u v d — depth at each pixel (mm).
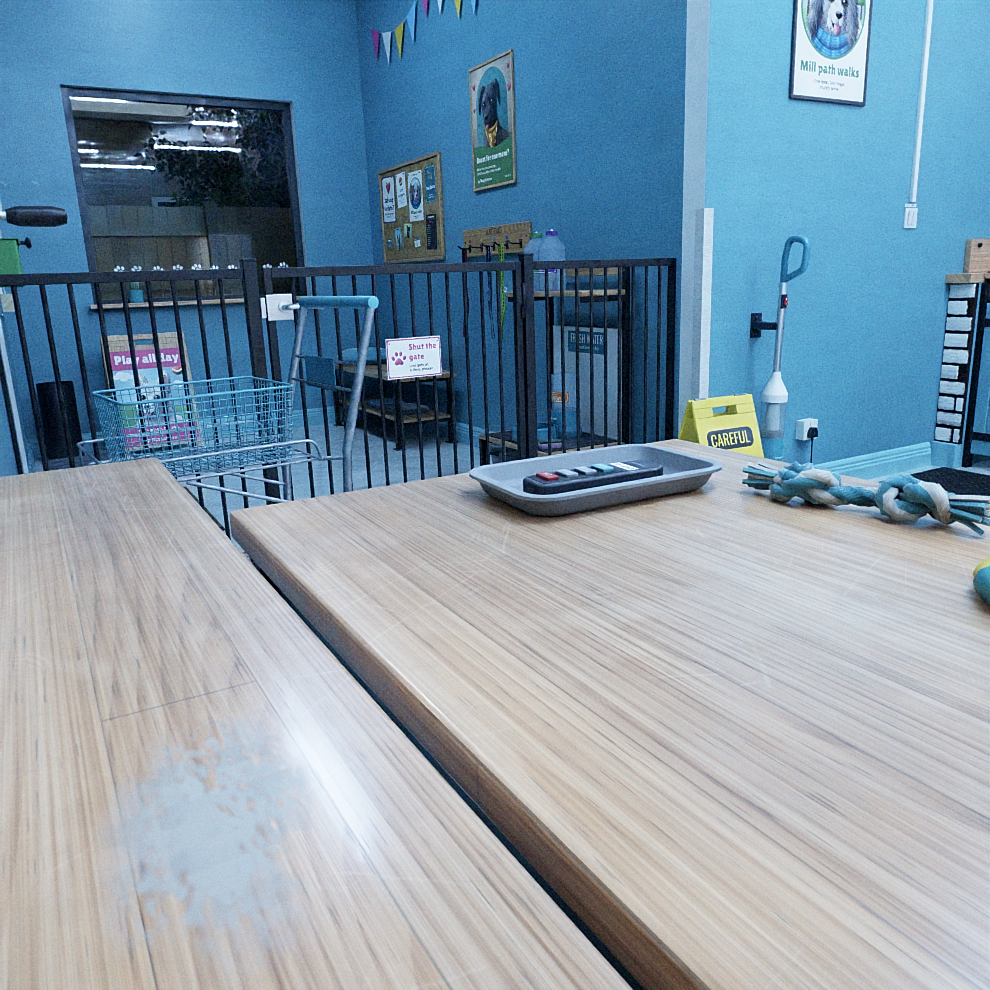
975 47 3721
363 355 1890
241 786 367
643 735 389
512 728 399
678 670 451
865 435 3887
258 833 335
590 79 3589
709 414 2964
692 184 3163
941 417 4113
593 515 748
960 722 390
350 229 5898
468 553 656
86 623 555
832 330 3625
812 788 344
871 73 3426
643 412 3407
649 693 427
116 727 420
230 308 5597
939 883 289
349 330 6044
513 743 386
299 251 5809
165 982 264
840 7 3256
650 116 3303
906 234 3743
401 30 5043
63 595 608
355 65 5685
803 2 3156
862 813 328
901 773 352
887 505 692
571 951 271
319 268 2603
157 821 344
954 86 3703
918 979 251
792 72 3193
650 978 277
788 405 3581
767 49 3126
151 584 624
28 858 325
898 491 702
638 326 3568
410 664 469
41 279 2234
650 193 3373
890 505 691
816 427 3602
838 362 3687
